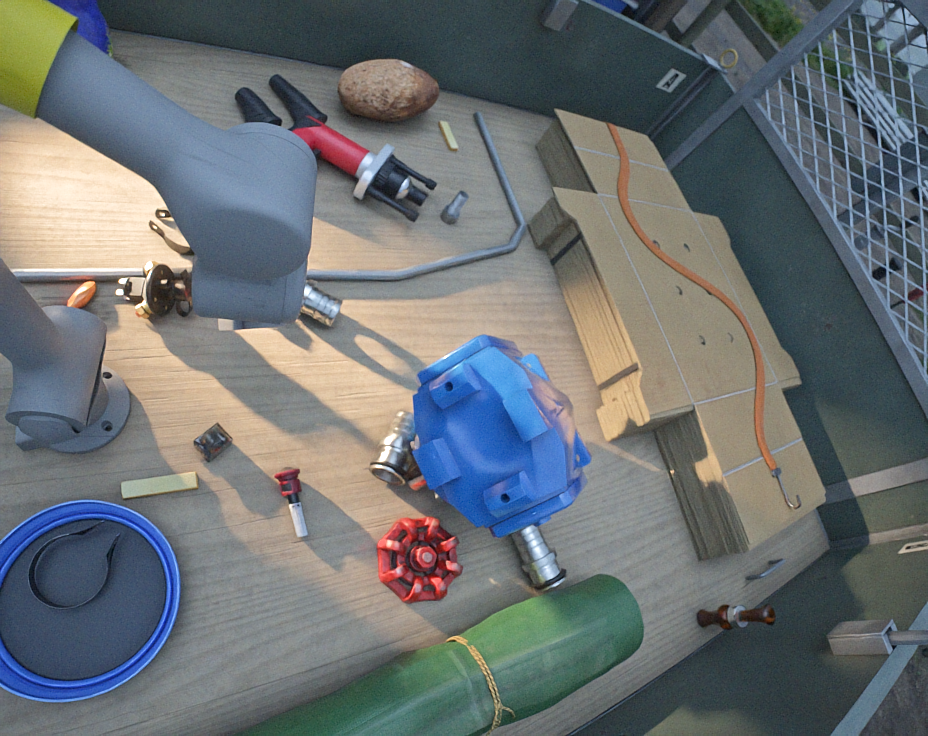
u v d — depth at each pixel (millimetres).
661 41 1091
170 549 457
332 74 935
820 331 1053
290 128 755
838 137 2289
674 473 869
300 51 887
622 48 1087
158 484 497
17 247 529
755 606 842
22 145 581
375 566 580
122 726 396
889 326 925
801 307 1088
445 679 460
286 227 247
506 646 508
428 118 1009
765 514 797
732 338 992
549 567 636
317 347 672
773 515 807
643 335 841
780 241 1120
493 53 1019
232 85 802
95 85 182
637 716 580
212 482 534
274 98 834
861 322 976
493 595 631
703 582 808
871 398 965
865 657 513
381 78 837
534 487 521
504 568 656
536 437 524
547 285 945
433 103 944
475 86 1094
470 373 541
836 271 1015
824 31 983
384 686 446
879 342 947
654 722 549
